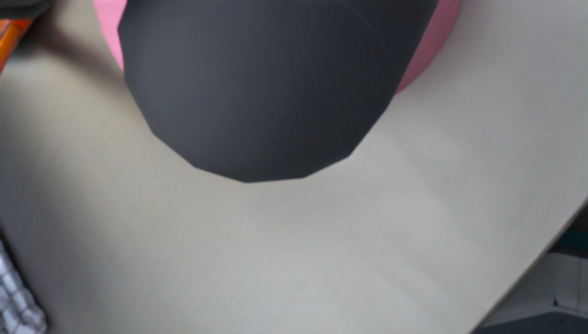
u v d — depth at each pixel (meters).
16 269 0.278
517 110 0.166
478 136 0.172
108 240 0.246
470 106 0.172
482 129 0.171
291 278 0.207
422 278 0.186
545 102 0.162
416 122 0.180
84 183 0.248
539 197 0.166
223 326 0.224
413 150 0.182
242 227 0.214
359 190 0.192
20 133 0.263
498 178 0.171
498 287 0.175
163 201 0.229
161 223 0.231
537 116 0.164
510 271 0.173
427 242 0.183
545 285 0.741
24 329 0.258
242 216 0.213
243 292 0.218
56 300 0.267
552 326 0.718
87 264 0.254
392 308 0.192
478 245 0.176
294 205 0.203
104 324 0.254
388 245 0.189
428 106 0.178
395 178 0.186
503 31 0.165
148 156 0.229
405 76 0.159
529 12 0.161
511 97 0.166
